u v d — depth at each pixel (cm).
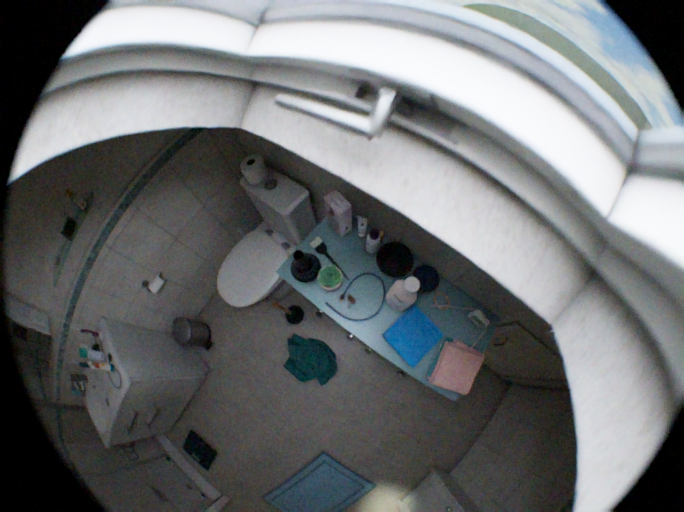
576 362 11.6
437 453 112.6
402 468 109.1
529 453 63.6
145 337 92.7
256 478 100.9
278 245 120.5
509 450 79.0
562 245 16.0
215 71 17.4
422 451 114.1
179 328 117.3
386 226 80.0
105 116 9.3
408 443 117.2
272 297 141.8
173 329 117.4
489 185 18.2
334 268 73.0
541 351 70.4
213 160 94.4
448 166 19.5
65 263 34.8
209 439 110.2
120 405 47.6
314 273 75.3
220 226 127.0
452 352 64.7
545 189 13.5
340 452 115.0
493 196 18.4
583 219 12.2
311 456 113.0
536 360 78.9
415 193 22.0
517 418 95.8
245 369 135.4
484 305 75.9
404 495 98.4
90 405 40.4
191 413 117.1
